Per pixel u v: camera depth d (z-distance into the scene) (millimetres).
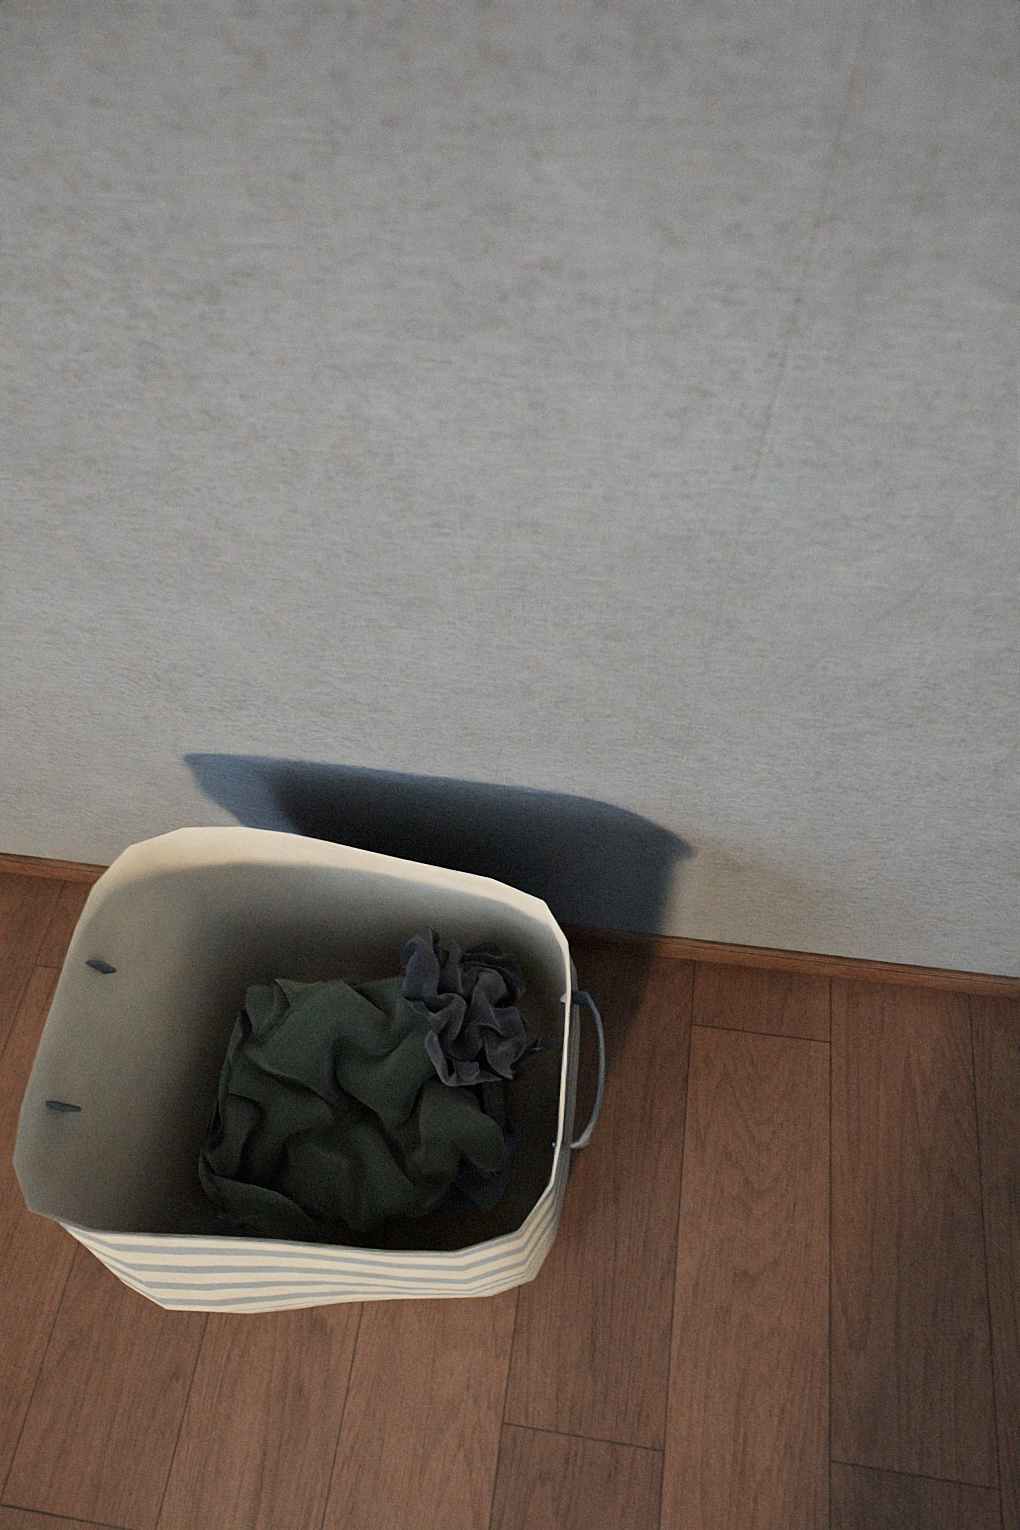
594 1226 984
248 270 383
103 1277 981
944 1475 878
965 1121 1013
